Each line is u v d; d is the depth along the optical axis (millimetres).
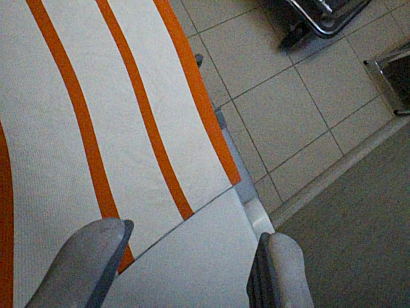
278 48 1411
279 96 1342
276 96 1338
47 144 272
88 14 310
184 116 304
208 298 274
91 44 303
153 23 324
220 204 294
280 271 85
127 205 272
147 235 271
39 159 268
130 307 262
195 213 286
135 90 300
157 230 273
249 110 1287
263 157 1246
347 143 1365
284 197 1224
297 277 86
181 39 327
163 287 268
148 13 326
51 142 273
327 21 1171
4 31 289
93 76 295
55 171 268
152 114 298
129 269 266
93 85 292
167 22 329
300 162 1282
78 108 284
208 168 287
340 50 1502
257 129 1272
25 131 271
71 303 69
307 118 1347
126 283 264
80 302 70
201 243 282
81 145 277
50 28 298
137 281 266
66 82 288
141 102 299
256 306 88
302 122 1335
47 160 269
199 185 284
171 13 335
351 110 1419
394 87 1523
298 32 1253
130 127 290
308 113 1356
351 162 1245
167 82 310
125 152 283
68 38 299
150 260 270
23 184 263
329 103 1399
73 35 301
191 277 274
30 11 298
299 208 1125
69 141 275
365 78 1492
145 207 275
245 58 1351
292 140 1300
